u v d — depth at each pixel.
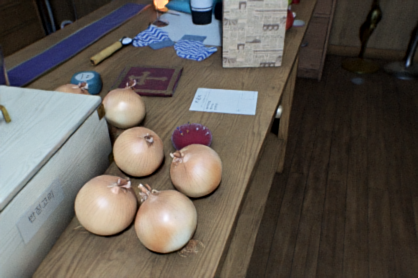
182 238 0.475
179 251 0.515
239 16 0.923
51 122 0.548
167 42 1.147
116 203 0.500
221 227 0.548
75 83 0.867
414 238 1.585
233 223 0.556
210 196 0.601
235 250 1.287
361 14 2.908
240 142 0.719
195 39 1.161
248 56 0.980
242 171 0.649
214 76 0.958
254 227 1.367
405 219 1.670
